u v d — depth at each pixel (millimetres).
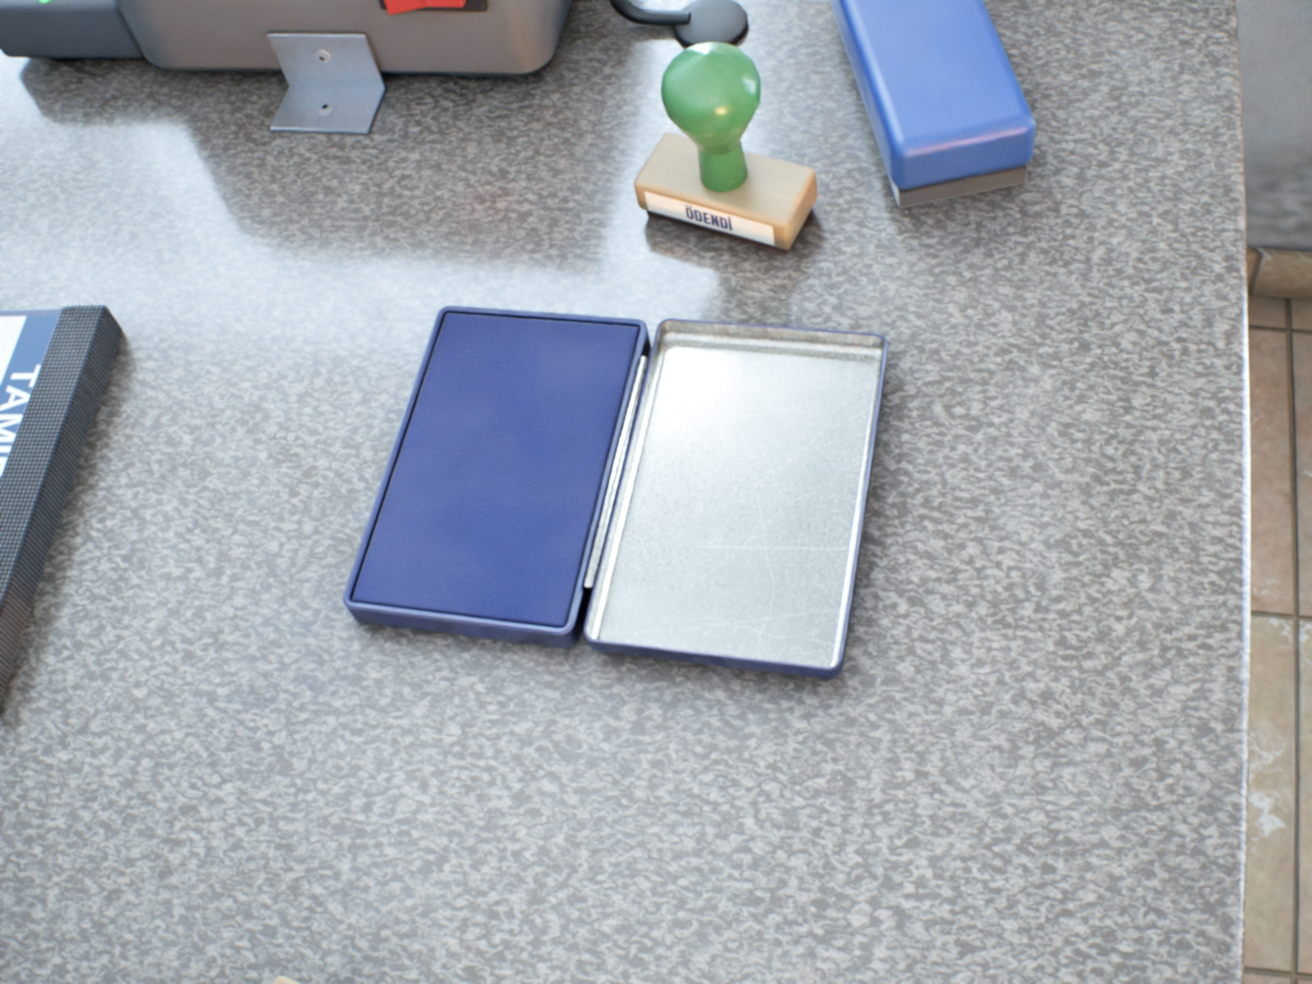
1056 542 423
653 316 486
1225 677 395
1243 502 422
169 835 414
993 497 434
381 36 539
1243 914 363
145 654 446
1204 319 456
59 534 474
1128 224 480
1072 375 452
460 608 428
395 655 434
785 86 533
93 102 584
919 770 394
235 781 420
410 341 495
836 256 489
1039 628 410
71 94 589
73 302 527
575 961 380
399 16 529
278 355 500
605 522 434
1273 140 1391
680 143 500
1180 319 457
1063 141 502
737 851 390
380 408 482
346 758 419
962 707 402
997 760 392
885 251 487
